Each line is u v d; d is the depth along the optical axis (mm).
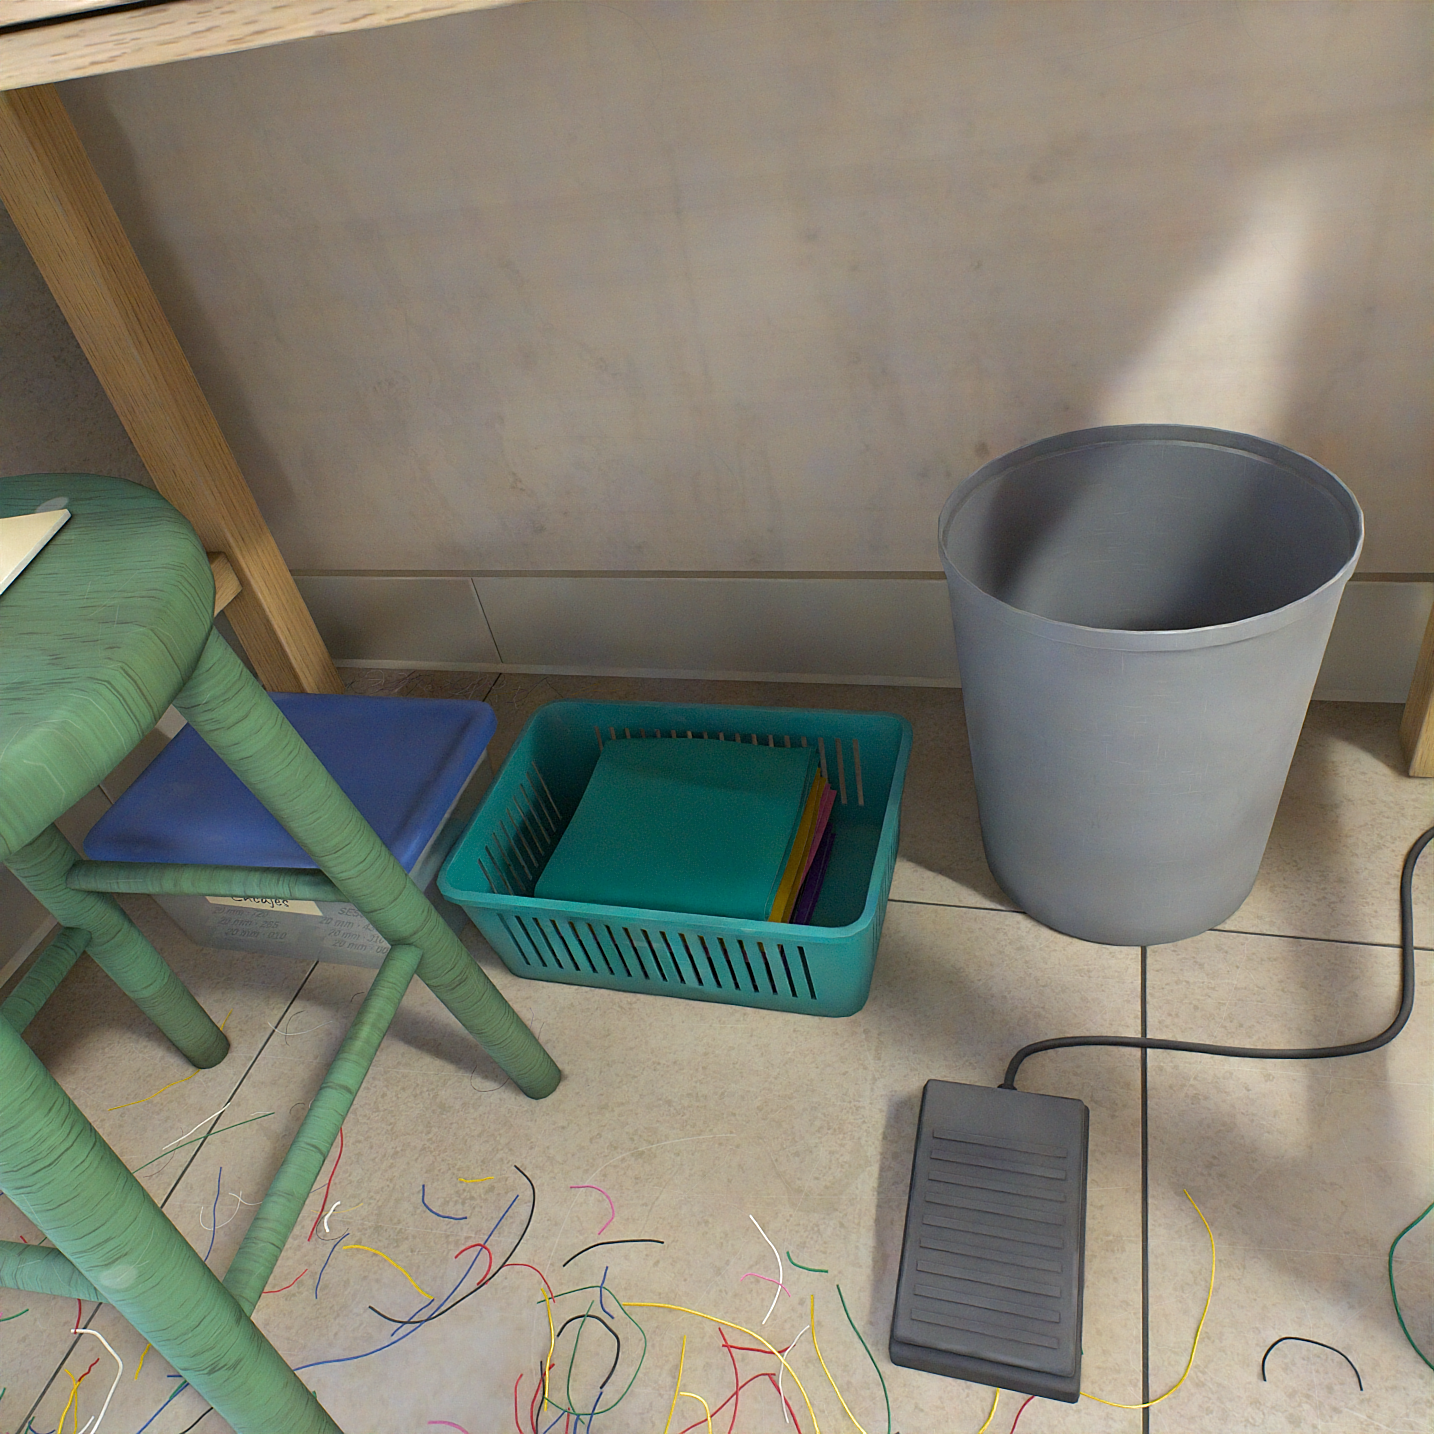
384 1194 729
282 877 629
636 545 1018
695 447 937
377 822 811
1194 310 766
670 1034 784
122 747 386
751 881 750
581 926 762
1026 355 816
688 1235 674
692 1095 745
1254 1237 619
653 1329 637
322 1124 554
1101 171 726
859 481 917
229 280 950
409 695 1148
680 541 1003
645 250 839
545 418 957
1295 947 751
